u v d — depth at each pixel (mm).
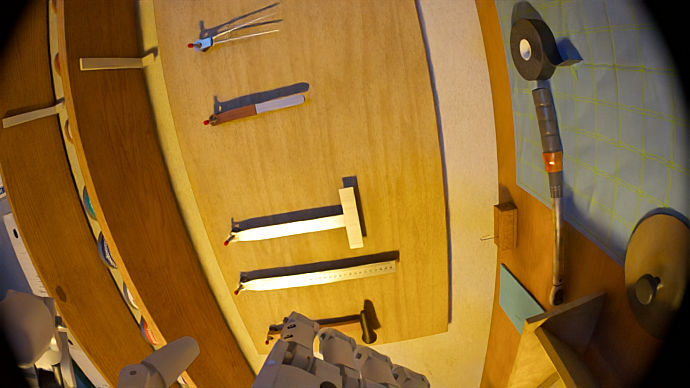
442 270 643
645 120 178
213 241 637
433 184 584
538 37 294
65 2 295
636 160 201
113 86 447
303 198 600
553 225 358
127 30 479
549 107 329
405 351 761
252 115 529
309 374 86
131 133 499
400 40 503
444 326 696
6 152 398
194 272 649
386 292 664
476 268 673
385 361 136
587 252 305
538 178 421
